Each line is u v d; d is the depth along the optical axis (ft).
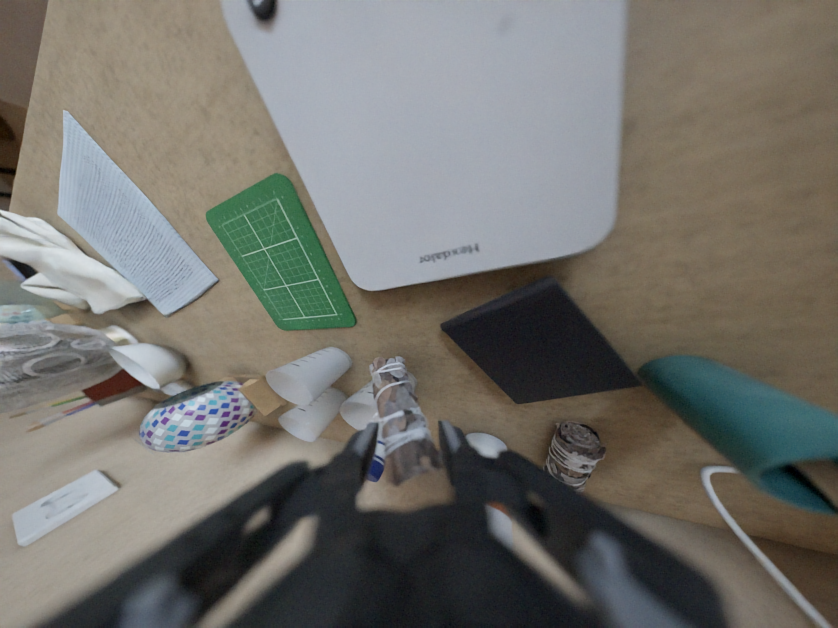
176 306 0.991
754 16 0.217
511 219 0.329
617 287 0.374
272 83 0.347
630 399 0.471
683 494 0.553
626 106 0.272
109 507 1.098
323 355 0.795
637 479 0.580
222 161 0.518
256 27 0.316
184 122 0.500
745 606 0.478
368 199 0.389
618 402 0.484
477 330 0.454
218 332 0.997
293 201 0.499
